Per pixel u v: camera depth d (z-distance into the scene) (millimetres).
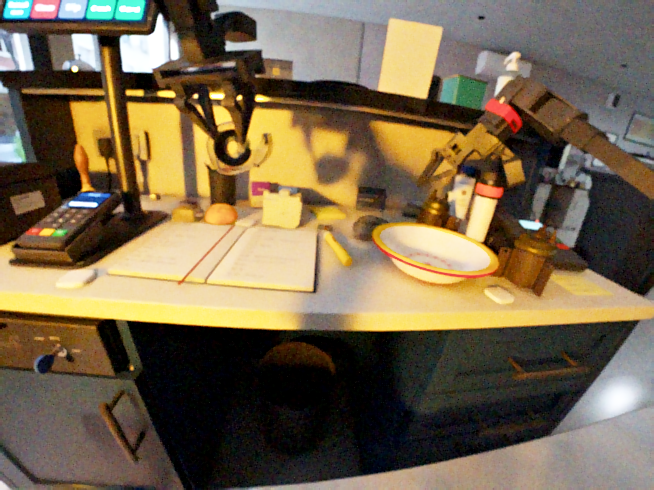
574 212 3982
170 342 462
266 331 975
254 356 1008
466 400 440
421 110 564
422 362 433
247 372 1009
